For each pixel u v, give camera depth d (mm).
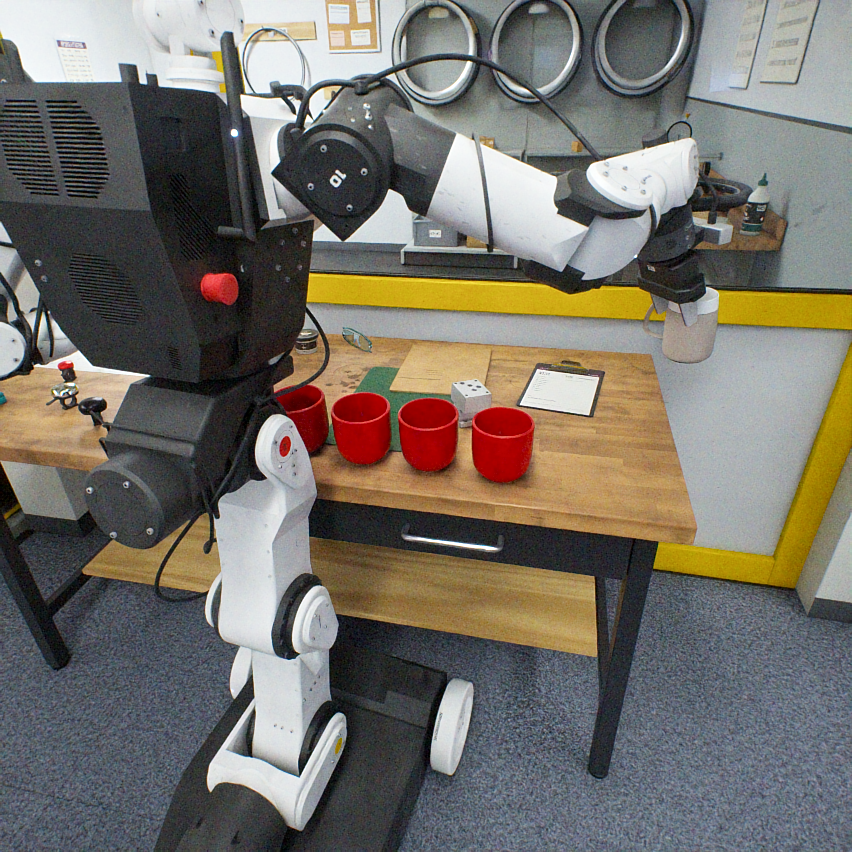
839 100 1925
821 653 1682
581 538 1052
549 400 1313
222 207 623
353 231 617
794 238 2163
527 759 1434
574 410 1271
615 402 1307
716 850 1267
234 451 778
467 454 1138
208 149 592
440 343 1623
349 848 1127
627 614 1129
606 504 996
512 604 1567
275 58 5127
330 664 1450
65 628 1813
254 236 616
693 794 1362
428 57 665
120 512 686
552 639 1468
